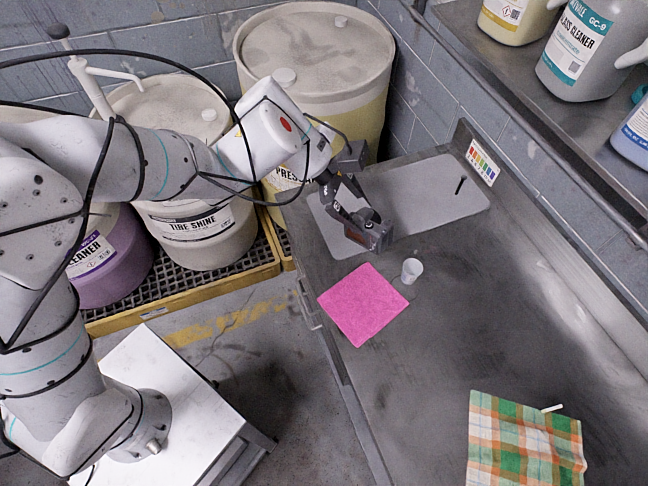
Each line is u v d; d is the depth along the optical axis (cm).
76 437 51.8
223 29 156.0
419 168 122.7
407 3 126.0
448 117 131.2
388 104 169.4
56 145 41.8
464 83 118.2
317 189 117.5
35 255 34.9
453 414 83.6
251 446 139.1
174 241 161.7
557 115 62.3
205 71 167.1
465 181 120.0
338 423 163.5
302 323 187.2
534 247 107.5
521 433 80.4
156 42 150.4
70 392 48.3
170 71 161.5
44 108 45.8
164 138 53.2
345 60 136.8
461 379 87.6
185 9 145.1
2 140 35.5
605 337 93.8
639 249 79.7
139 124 136.9
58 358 44.1
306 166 69.6
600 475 78.2
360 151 73.3
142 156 48.0
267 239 198.3
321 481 152.2
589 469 78.7
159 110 141.1
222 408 92.6
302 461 155.7
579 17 56.9
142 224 199.8
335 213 80.8
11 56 136.6
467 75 115.9
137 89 147.1
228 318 187.9
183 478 84.9
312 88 128.0
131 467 85.8
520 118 96.1
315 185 118.4
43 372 43.6
